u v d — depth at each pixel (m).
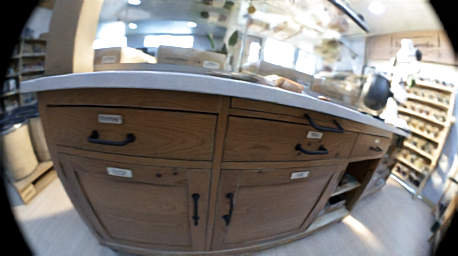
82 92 0.192
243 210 0.420
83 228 0.433
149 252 0.424
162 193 0.331
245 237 0.498
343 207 0.792
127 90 0.222
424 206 0.703
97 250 0.374
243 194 0.390
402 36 1.109
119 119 0.236
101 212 0.312
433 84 0.687
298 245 0.664
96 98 0.207
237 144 0.317
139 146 0.267
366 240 0.602
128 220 0.345
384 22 1.221
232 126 0.299
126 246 0.390
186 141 0.288
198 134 0.288
